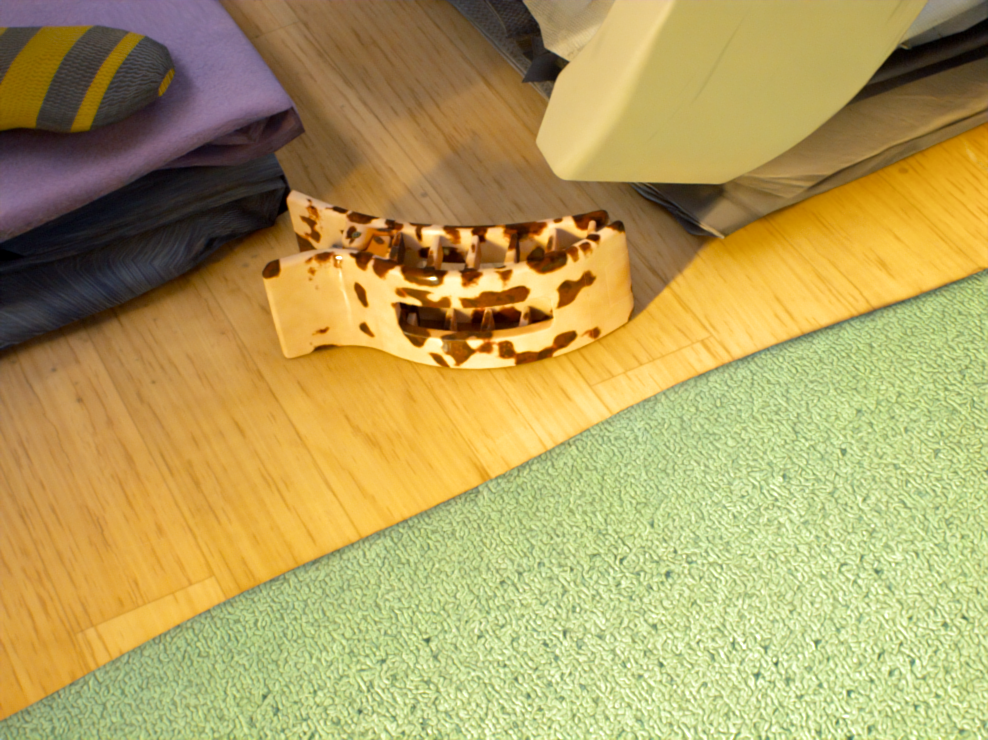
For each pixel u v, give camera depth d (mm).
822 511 611
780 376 651
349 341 693
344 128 784
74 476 668
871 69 582
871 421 633
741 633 582
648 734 561
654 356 673
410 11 836
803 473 622
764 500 617
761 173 710
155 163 701
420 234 674
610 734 563
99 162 704
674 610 591
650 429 641
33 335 713
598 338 681
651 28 534
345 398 678
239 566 630
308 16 843
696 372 665
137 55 715
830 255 697
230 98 715
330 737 574
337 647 596
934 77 731
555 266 655
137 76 705
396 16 834
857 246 699
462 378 677
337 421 670
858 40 570
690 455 632
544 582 604
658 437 639
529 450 650
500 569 609
